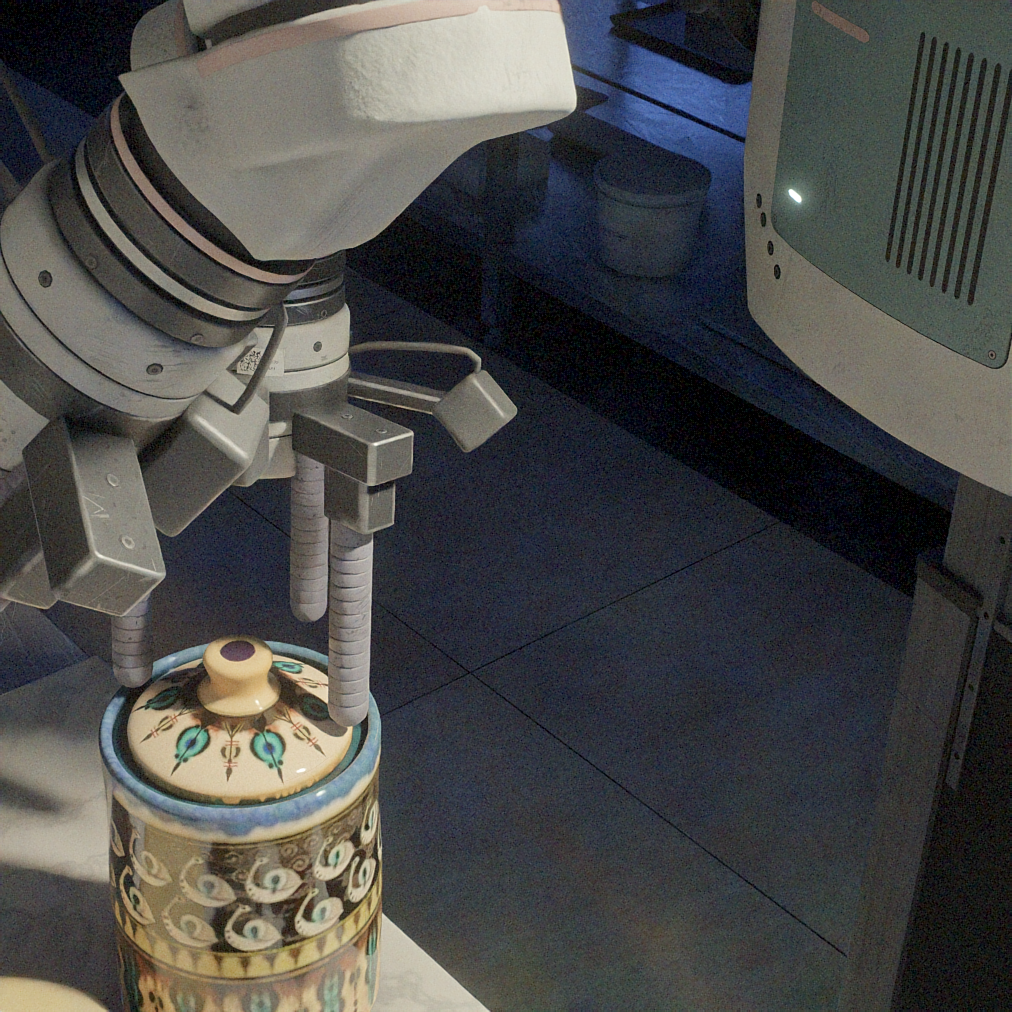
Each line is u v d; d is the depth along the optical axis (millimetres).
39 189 484
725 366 3003
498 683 2642
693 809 2443
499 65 432
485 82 430
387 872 2327
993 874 1365
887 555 2942
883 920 1498
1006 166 910
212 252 467
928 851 1424
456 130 448
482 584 2836
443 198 3487
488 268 3370
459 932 2249
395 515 2980
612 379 3367
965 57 909
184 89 457
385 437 746
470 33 427
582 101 3904
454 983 932
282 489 3029
